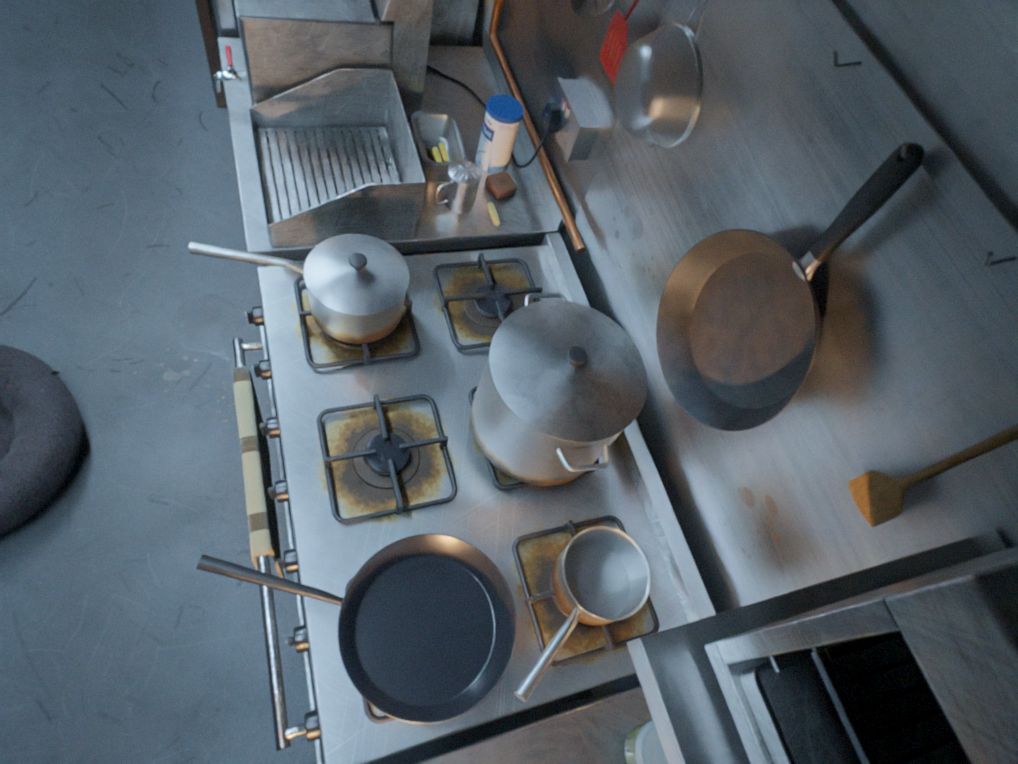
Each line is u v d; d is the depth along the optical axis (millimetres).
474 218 1411
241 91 1442
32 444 1658
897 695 411
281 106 1349
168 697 1609
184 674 1639
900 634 433
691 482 1128
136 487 1835
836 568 842
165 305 2136
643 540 1146
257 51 1253
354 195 1188
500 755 911
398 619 947
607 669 1023
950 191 617
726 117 913
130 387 1973
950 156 613
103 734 1546
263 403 2042
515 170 1516
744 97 875
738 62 877
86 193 2283
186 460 1902
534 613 1024
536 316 1023
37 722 1530
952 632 317
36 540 1715
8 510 1606
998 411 621
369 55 1325
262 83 1314
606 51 1124
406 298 1271
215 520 1837
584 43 1259
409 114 1485
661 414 1188
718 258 924
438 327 1274
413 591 971
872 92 679
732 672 503
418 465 1119
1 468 1619
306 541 1017
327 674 932
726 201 938
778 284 848
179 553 1774
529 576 1068
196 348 2084
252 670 1676
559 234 1419
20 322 1999
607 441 983
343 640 887
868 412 759
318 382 1157
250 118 1347
